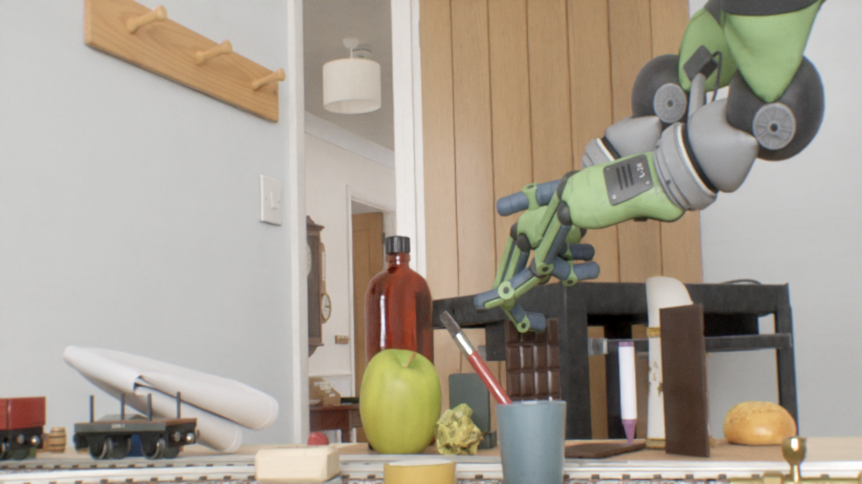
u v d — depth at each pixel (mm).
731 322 2426
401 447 1134
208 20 2159
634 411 1174
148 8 1939
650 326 1122
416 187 3328
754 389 3009
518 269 1103
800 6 789
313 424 6528
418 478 761
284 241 2412
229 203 2196
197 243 2075
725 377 3041
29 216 1638
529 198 984
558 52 3133
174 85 2031
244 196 2255
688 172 875
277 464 821
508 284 1089
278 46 2438
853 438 1152
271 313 2337
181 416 1191
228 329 2165
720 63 925
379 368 1135
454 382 1197
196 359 2049
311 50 5619
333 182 7440
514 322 1132
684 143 881
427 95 3293
